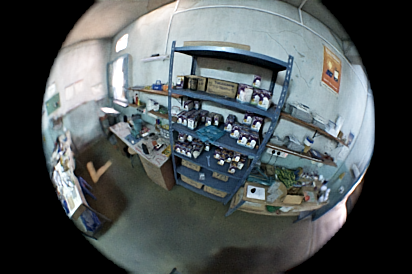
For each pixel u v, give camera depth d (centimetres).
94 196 67.6
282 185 80.2
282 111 79.7
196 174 133.6
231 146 84.3
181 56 105.3
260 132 110.2
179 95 108.4
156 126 160.7
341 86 40.5
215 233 90.7
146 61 124.3
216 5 61.5
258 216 112.7
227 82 75.0
